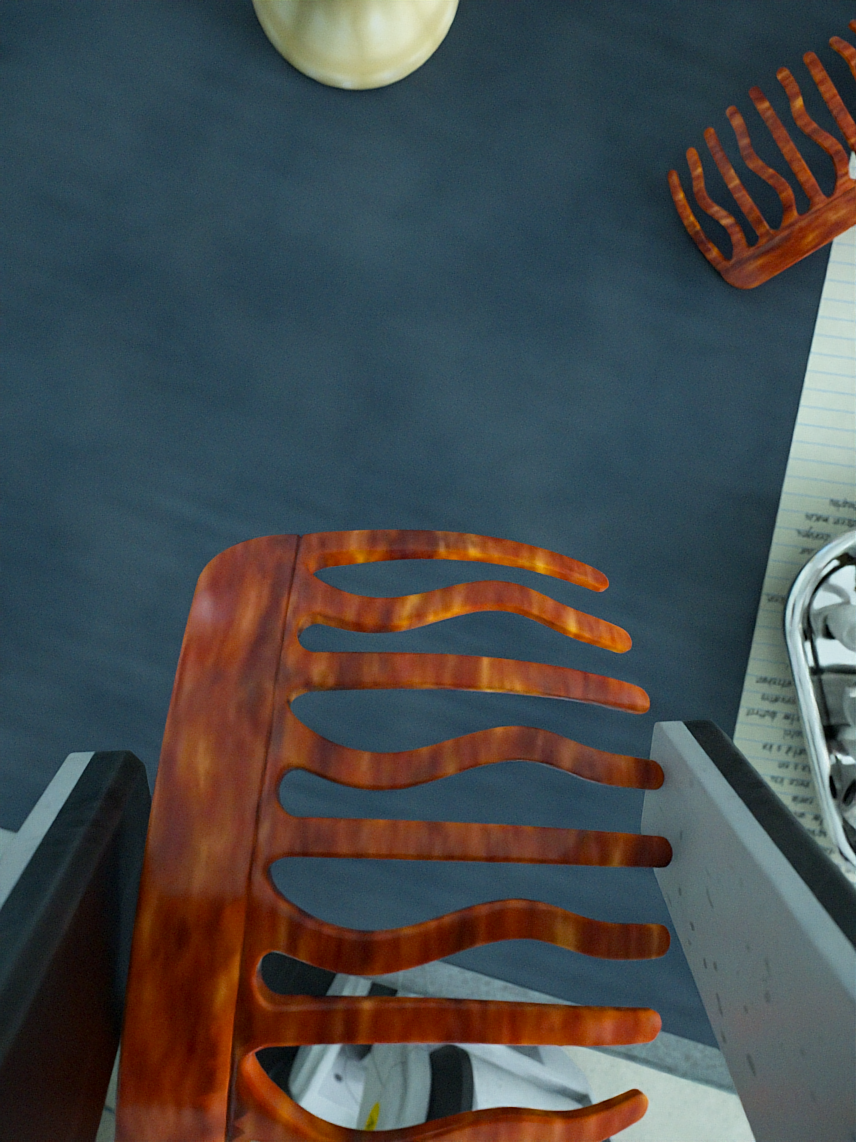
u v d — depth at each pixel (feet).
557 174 1.073
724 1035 0.291
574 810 1.184
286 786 1.179
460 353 1.102
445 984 1.236
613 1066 4.174
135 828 0.318
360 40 1.003
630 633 1.151
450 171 1.072
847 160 0.973
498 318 1.096
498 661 0.333
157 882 0.296
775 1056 0.253
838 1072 0.218
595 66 1.056
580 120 1.064
